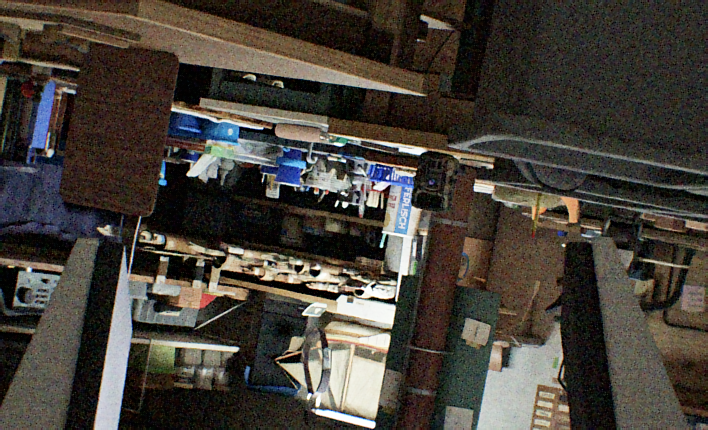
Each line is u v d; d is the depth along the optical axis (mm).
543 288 7532
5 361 7087
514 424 7542
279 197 8162
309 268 7420
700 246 6520
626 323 149
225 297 8362
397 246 7433
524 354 7549
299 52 3208
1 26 3307
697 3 1975
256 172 8024
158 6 2937
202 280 7999
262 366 7925
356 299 7502
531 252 7576
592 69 1970
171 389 7809
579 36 1972
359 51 3436
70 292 153
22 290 7097
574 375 150
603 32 1971
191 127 7126
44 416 140
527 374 7533
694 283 7156
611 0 1972
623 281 153
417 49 6867
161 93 3576
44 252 7572
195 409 8393
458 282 7492
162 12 2946
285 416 8133
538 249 7560
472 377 5574
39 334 148
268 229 8137
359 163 7100
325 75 3431
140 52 3601
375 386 7626
